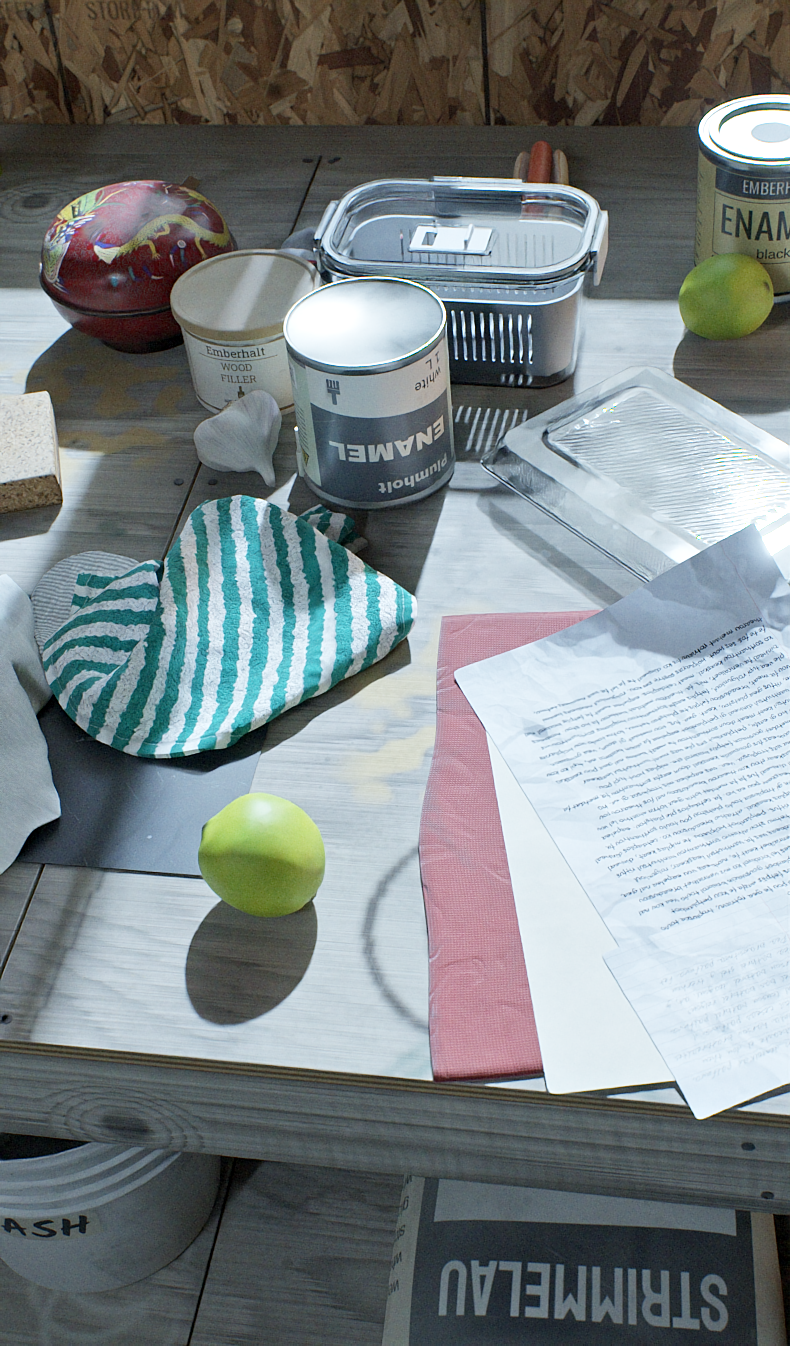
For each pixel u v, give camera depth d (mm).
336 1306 1450
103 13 1701
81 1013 1006
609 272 1507
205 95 1742
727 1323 1324
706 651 1154
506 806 1088
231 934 1038
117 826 1103
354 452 1268
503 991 991
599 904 1028
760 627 1152
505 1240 1365
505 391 1397
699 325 1394
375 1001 996
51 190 1685
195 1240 1502
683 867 1043
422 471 1291
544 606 1217
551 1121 968
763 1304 1334
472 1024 977
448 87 1695
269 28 1684
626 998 981
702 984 982
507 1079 953
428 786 1104
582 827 1071
